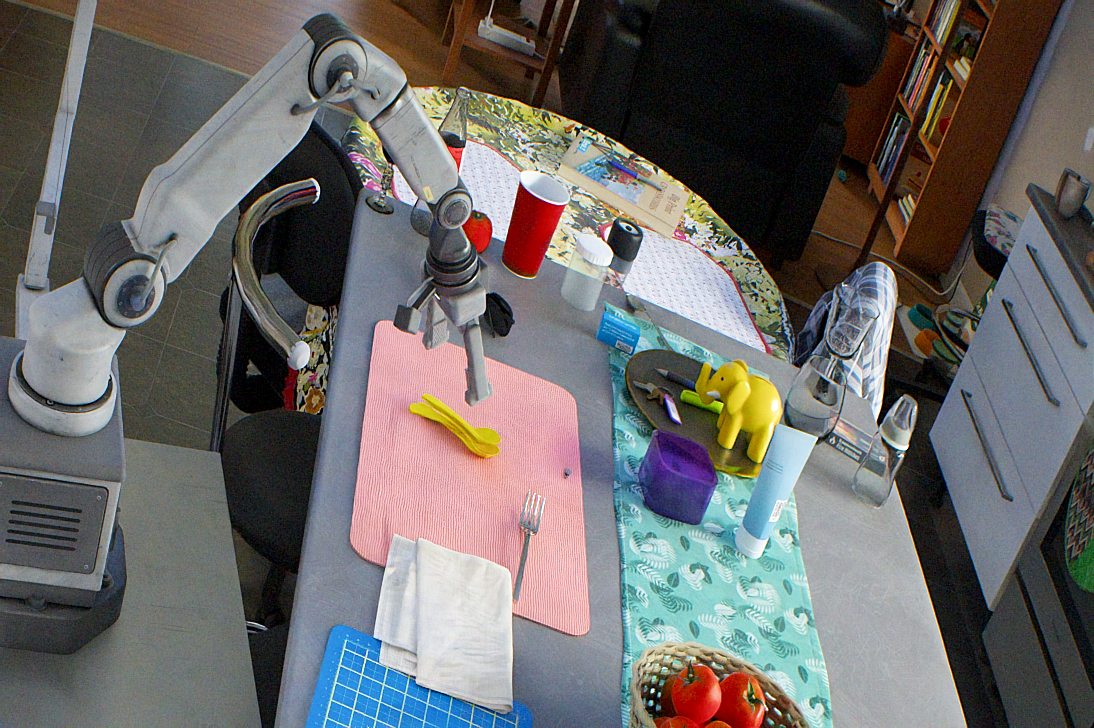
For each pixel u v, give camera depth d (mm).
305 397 2866
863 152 6289
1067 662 3430
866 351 2833
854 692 1952
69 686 1744
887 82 6100
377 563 1797
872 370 2902
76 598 1751
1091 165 4749
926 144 5646
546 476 2033
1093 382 3523
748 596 2011
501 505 1954
